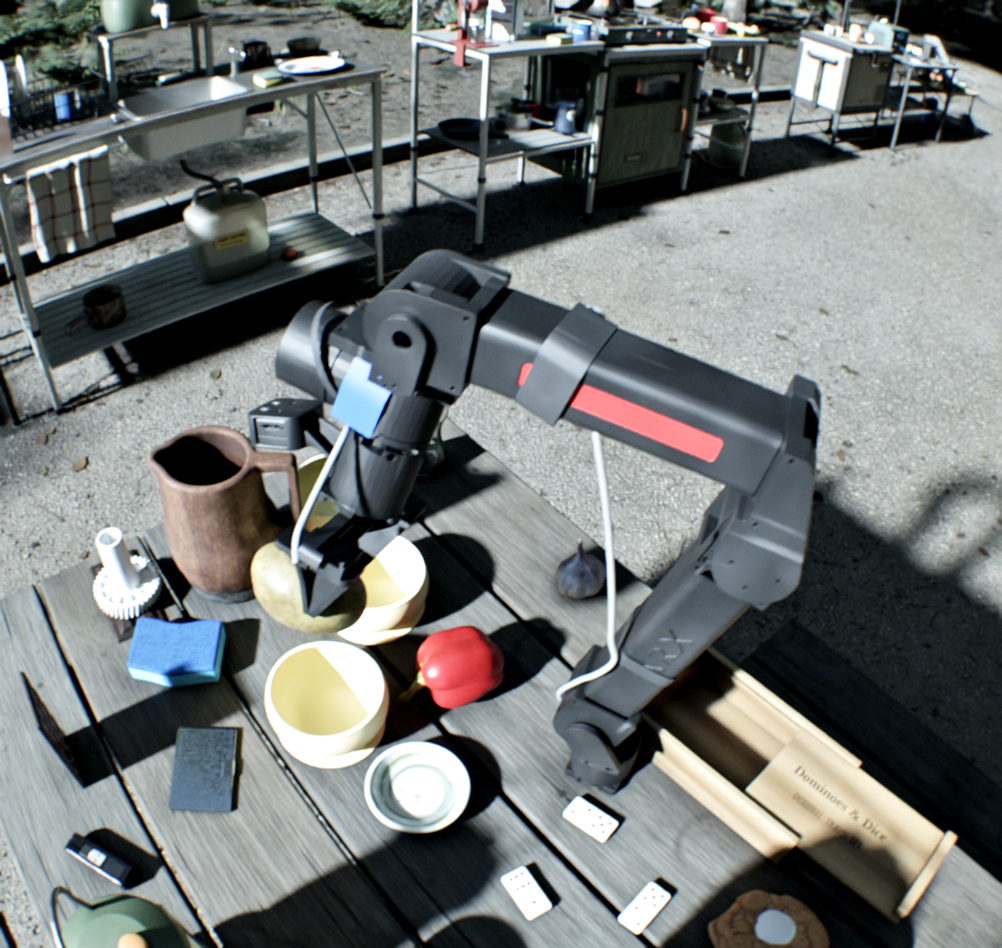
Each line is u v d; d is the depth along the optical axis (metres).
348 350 0.510
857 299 3.158
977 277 3.539
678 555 2.001
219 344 2.615
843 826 0.648
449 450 1.095
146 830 0.657
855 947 0.594
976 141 6.029
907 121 6.074
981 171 5.204
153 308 2.454
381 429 0.529
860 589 1.933
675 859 0.674
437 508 1.010
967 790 1.031
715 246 3.417
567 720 0.662
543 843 0.685
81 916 0.439
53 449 2.167
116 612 0.824
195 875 0.627
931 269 3.520
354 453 0.545
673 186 3.957
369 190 3.677
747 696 0.780
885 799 0.668
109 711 0.748
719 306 2.992
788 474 0.421
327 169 3.741
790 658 1.231
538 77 3.395
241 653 0.823
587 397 0.461
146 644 0.787
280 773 0.720
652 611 0.566
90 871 0.611
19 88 1.853
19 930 1.131
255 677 0.802
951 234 3.959
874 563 2.005
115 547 0.798
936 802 1.019
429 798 0.706
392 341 0.472
